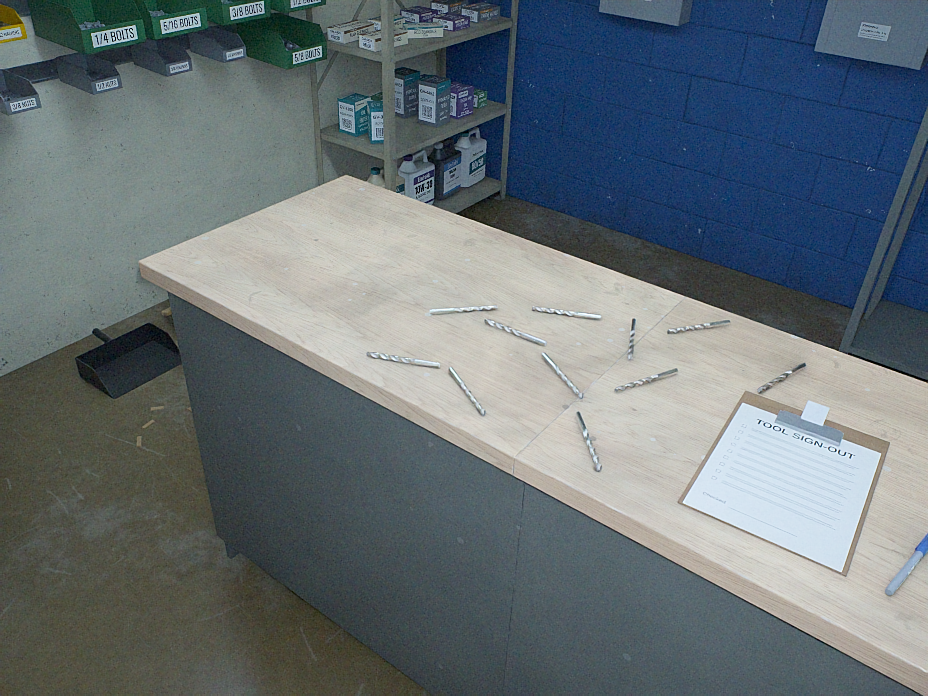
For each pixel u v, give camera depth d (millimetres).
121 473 2498
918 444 1268
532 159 4142
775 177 3420
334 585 1868
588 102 3804
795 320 3373
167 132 3061
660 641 1255
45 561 2208
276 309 1535
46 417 2706
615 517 1137
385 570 1690
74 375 2901
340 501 1678
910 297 3299
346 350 1430
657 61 3513
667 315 1563
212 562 2223
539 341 1459
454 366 1400
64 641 2005
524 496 1303
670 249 3873
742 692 1193
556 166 4071
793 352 1471
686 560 1089
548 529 1302
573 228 4029
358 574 1772
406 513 1542
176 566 2208
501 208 4198
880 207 3218
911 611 1003
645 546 1126
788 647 1099
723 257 3729
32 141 2667
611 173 3895
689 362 1433
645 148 3728
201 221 3344
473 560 1473
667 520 1116
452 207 3975
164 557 2232
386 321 1513
